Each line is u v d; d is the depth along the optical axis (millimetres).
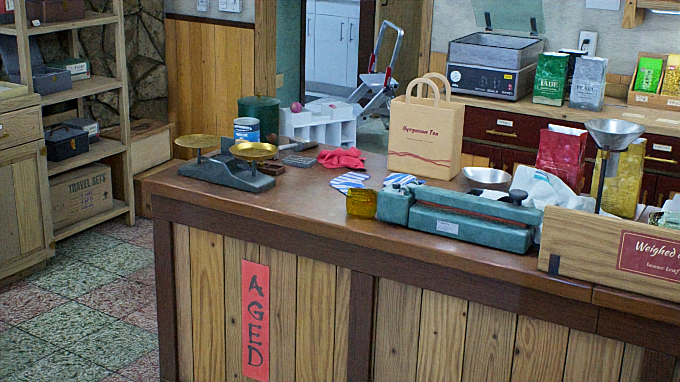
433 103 2692
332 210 2366
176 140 2598
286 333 2516
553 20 3913
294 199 2441
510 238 2107
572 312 2012
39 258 3913
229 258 2547
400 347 2322
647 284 1904
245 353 2621
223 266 2568
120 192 4720
